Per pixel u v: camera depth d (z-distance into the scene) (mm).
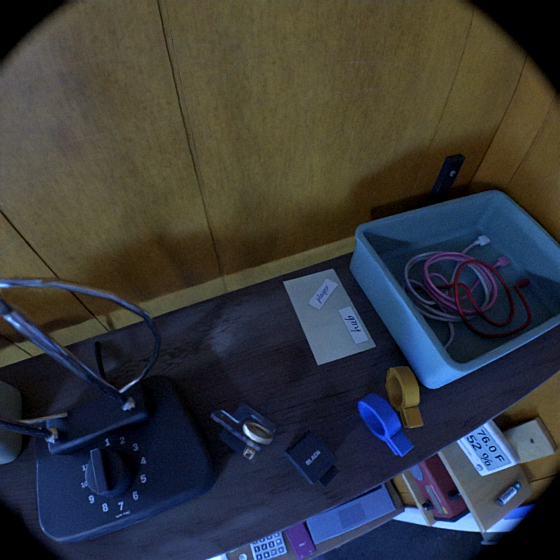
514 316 295
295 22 179
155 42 162
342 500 213
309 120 241
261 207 295
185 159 229
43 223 221
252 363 279
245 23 171
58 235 235
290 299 319
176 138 213
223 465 230
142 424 222
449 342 275
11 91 148
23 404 258
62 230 233
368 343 287
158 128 203
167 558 191
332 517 898
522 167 315
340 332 295
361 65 218
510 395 251
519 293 287
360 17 188
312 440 215
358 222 372
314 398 259
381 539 1394
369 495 930
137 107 187
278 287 329
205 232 293
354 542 1396
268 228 321
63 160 193
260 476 225
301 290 325
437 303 291
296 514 209
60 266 258
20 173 187
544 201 302
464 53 234
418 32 208
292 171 275
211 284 359
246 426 204
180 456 208
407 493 892
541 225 315
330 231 365
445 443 232
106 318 336
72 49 147
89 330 341
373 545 1380
